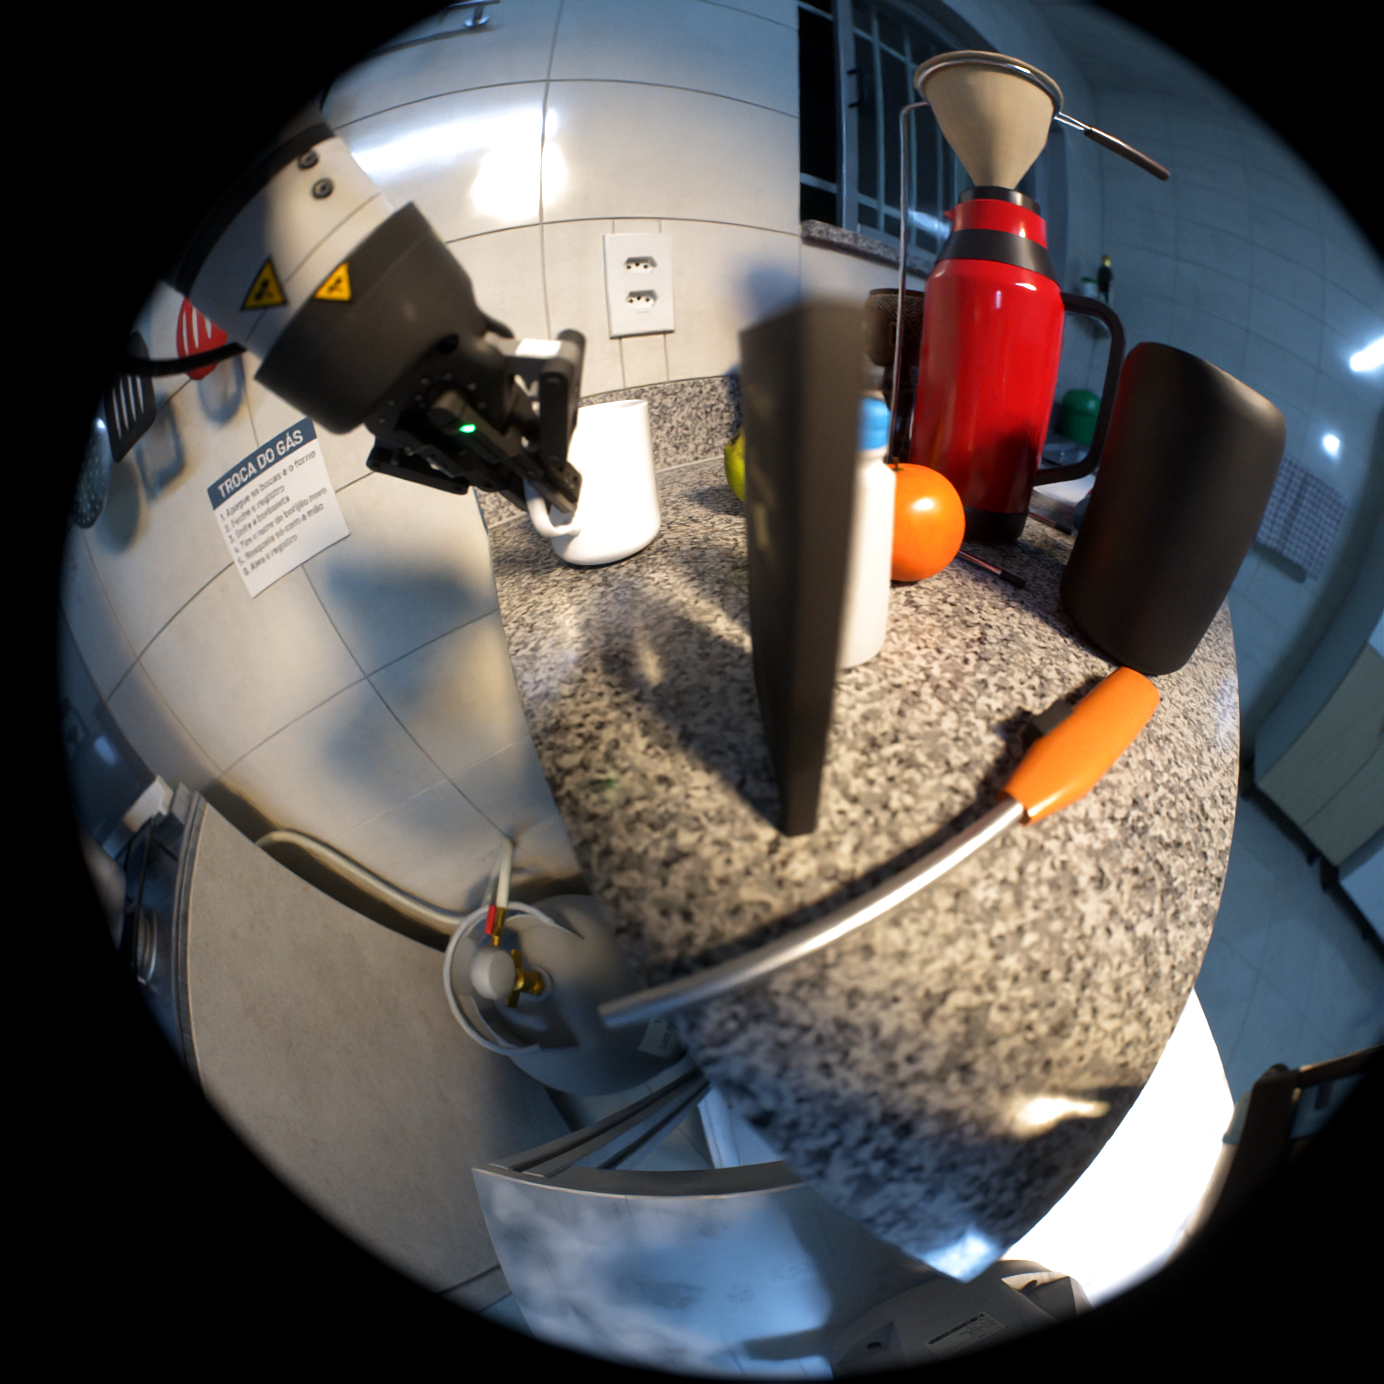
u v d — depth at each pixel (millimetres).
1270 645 828
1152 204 400
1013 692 170
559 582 244
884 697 169
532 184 159
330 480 202
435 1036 280
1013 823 113
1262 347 419
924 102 103
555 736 152
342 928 253
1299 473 493
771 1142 52
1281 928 424
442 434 116
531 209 179
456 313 71
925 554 202
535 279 233
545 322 268
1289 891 499
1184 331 666
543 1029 332
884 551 156
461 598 363
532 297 244
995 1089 57
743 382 96
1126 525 149
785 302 398
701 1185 82
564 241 222
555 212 195
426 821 444
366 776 349
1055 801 113
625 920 100
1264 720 896
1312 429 386
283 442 144
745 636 200
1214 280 425
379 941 314
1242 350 501
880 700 168
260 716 209
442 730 413
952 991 82
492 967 286
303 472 175
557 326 278
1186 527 120
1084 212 550
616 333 313
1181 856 97
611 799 132
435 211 122
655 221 254
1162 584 141
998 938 92
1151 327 770
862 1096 62
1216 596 127
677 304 333
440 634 363
